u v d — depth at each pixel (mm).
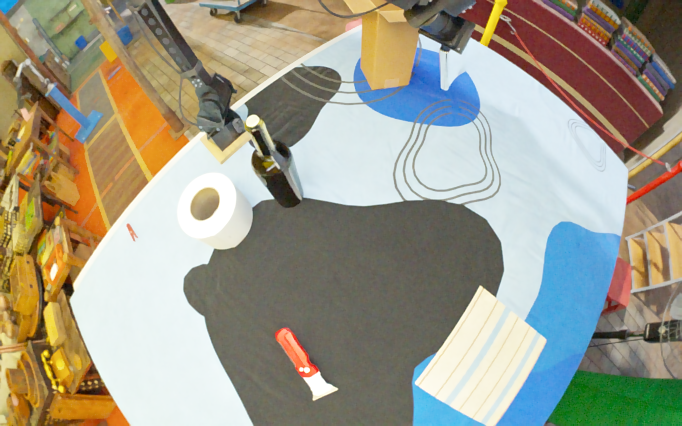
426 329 496
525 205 596
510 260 544
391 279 539
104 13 648
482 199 604
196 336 488
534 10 1258
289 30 2110
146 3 252
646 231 1040
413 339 490
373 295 527
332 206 602
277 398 443
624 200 596
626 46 867
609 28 896
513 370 443
